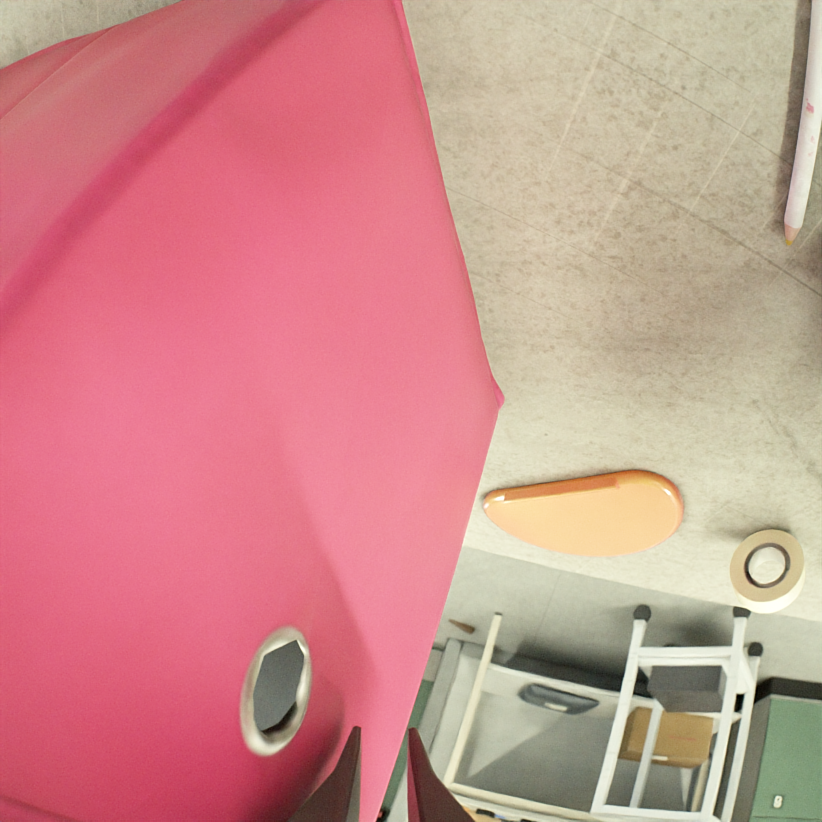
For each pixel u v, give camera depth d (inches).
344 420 8.53
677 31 8.00
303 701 7.79
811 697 102.88
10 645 3.96
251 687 6.73
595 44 8.65
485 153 10.87
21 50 11.23
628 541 18.86
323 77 7.29
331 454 8.28
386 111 8.65
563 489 17.72
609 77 9.01
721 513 16.90
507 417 16.51
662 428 15.00
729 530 17.41
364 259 8.60
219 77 5.80
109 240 4.77
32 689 4.10
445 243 11.38
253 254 6.28
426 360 10.88
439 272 11.20
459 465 12.83
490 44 9.20
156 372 5.26
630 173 10.25
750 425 13.92
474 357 13.25
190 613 5.88
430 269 10.85
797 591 15.62
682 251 11.09
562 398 15.31
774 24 7.28
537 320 13.63
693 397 13.87
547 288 12.87
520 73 9.46
